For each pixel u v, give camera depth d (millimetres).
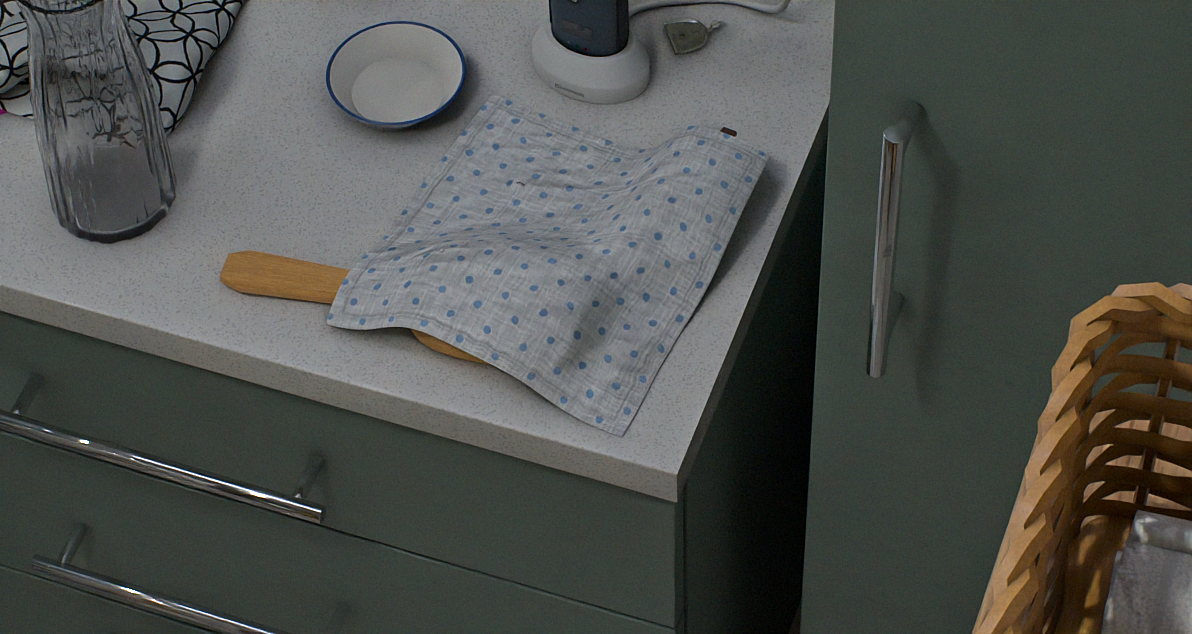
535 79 1906
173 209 1849
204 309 1800
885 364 1638
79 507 2034
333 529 1937
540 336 1740
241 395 1842
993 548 1813
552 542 1849
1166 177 1499
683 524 1819
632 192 1813
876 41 1497
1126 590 823
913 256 1621
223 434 1887
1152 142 1483
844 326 1691
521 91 1900
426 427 1772
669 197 1789
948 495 1786
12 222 1846
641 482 1737
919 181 1570
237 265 1805
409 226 1831
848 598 1915
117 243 1833
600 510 1800
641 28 1931
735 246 1819
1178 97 1451
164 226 1840
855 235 1624
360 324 1773
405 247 1809
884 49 1499
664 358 1767
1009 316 1632
